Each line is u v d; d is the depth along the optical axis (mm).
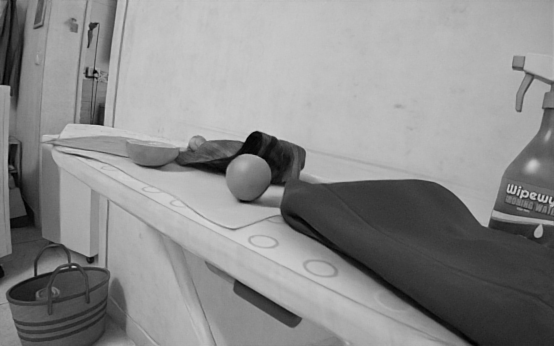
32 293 971
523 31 399
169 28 888
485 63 436
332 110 593
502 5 412
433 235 230
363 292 176
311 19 608
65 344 950
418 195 267
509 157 425
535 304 128
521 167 312
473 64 446
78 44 1779
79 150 432
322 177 614
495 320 125
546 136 297
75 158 386
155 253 993
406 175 518
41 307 867
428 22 480
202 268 853
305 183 278
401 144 520
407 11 498
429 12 477
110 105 1107
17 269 1377
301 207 239
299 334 668
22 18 1992
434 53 479
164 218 255
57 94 1758
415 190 271
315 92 613
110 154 442
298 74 634
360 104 559
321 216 224
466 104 457
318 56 604
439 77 477
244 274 202
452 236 235
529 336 113
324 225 216
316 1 599
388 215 239
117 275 1176
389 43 521
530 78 312
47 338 901
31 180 1903
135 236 1065
